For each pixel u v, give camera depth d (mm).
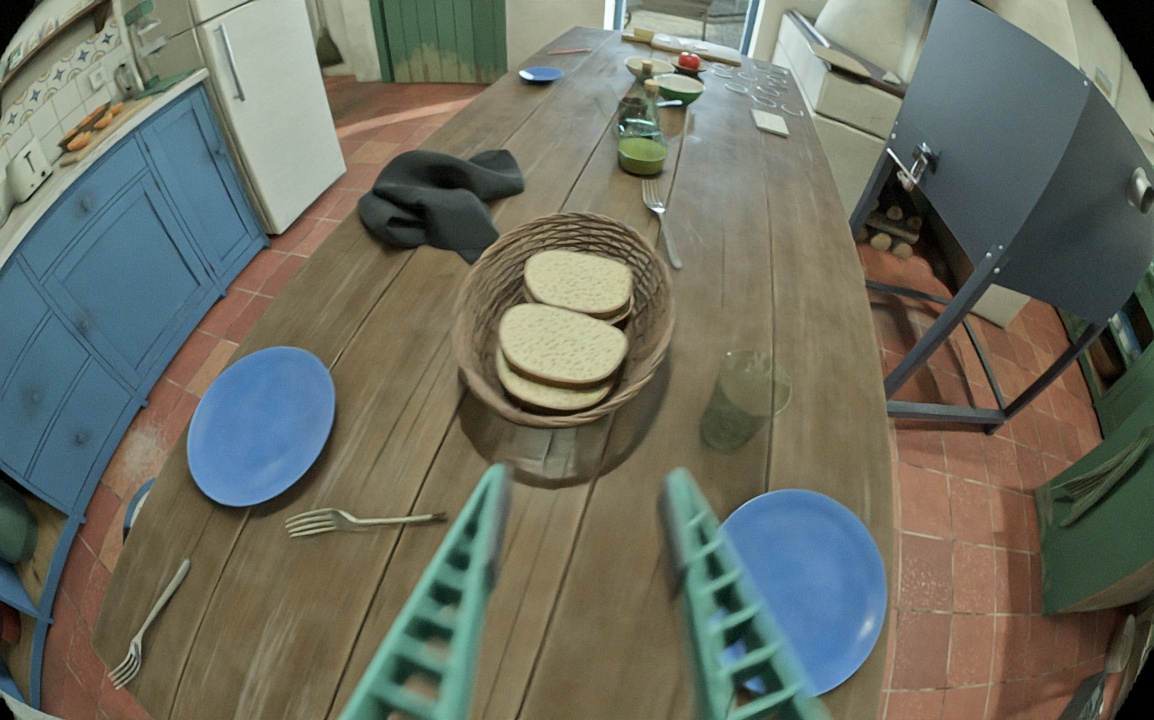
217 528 368
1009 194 611
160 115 968
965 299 799
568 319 486
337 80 3093
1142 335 1113
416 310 537
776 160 805
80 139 706
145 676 259
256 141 1414
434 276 571
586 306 498
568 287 513
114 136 804
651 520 402
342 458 424
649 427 457
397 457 429
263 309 1547
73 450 924
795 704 62
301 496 398
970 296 781
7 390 618
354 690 300
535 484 419
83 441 952
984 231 713
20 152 533
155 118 950
